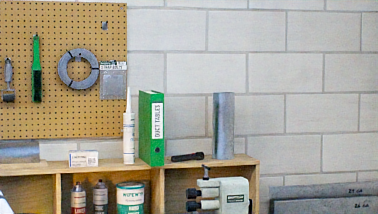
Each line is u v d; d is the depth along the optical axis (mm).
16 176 3028
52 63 3043
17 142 3052
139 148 3159
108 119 3133
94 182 3124
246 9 3282
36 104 3040
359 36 3454
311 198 3400
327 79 3429
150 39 3168
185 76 3231
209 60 3255
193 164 3032
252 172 3161
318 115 3433
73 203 2967
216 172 3278
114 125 3143
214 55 3259
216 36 3253
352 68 3461
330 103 3445
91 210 3132
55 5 3023
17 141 3051
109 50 3105
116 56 3116
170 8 3182
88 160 2928
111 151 3168
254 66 3318
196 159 3101
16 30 2988
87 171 2908
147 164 2997
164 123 3223
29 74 3020
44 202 3072
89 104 3103
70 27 3049
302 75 3390
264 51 3326
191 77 3239
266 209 3404
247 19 3287
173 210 3238
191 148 3270
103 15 3083
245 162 3097
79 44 3067
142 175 3182
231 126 3129
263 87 3340
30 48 3011
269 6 3311
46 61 3035
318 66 3409
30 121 3040
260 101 3343
